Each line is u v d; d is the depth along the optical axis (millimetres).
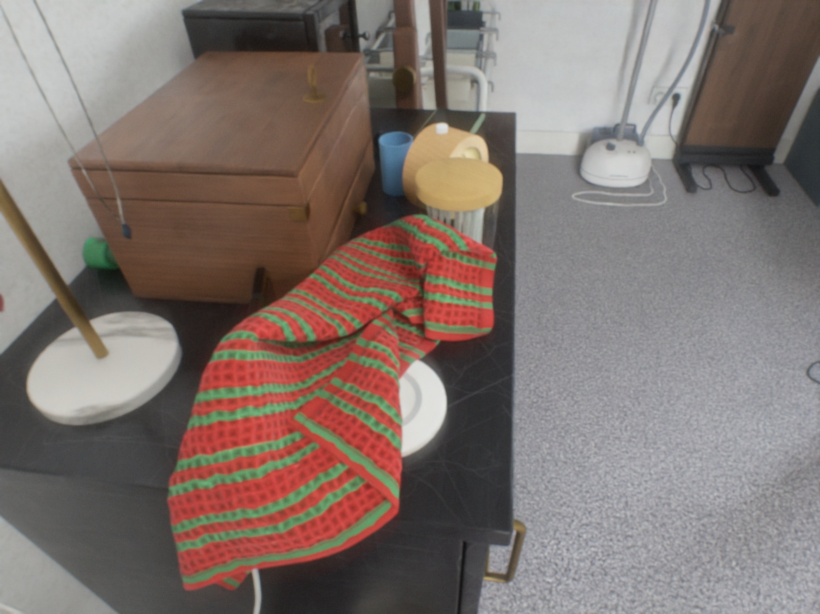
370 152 619
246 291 462
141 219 421
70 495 393
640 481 1324
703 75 2226
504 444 360
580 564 1180
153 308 473
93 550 471
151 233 430
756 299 1811
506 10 2252
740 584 1141
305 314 381
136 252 446
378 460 334
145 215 418
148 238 434
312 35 575
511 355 420
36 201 478
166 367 405
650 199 2304
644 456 1376
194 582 350
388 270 466
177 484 334
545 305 1816
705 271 1929
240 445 326
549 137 2588
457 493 334
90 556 484
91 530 437
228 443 325
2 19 432
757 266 1943
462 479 341
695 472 1338
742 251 2012
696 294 1838
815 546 1196
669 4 2152
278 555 336
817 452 1371
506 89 2474
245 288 460
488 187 429
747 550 1193
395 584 421
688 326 1723
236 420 328
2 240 447
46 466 356
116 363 404
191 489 331
